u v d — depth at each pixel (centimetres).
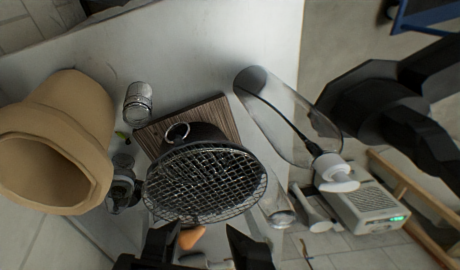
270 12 35.8
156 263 16.4
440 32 95.3
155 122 47.3
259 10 35.6
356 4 116.1
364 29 124.0
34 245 43.4
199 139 38.3
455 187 30.1
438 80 38.0
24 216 42.9
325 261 164.2
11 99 44.9
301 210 198.4
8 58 39.7
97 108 36.2
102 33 37.3
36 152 36.5
